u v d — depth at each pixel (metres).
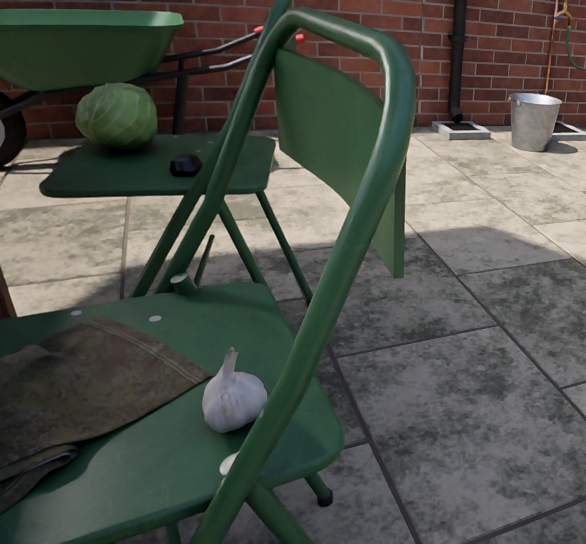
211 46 2.656
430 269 1.812
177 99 2.527
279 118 0.667
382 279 1.717
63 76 1.946
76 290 1.461
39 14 2.166
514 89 3.587
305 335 0.402
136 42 1.976
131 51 1.992
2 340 0.564
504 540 0.975
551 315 1.654
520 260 1.949
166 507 0.425
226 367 0.490
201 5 2.559
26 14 2.142
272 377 0.575
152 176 1.009
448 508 1.019
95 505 0.416
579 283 1.852
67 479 0.432
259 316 0.666
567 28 3.446
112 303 0.650
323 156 0.594
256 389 0.501
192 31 2.586
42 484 0.423
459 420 1.224
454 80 3.277
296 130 0.635
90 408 0.495
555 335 1.564
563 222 2.305
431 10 3.100
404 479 1.064
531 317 1.631
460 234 2.077
